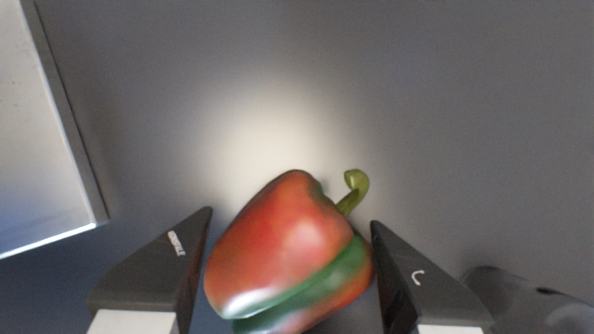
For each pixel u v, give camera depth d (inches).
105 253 7.83
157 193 7.95
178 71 8.02
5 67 7.03
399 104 8.50
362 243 6.01
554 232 8.84
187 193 8.01
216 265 5.86
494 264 8.68
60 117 7.19
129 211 7.89
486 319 4.19
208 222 5.66
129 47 7.93
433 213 8.55
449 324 4.19
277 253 5.36
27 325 7.67
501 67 8.75
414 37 8.55
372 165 8.42
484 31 8.72
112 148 7.87
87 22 7.85
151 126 7.96
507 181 8.74
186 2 8.06
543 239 8.81
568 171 8.89
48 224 7.07
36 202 7.06
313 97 8.31
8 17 7.04
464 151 8.64
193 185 8.03
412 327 4.27
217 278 5.76
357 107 8.40
